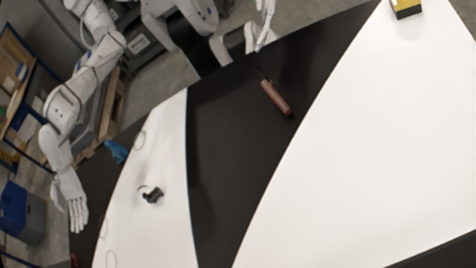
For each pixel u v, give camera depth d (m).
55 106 0.303
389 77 0.719
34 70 0.934
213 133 0.664
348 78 0.720
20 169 1.323
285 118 0.678
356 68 0.732
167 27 0.767
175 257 0.525
